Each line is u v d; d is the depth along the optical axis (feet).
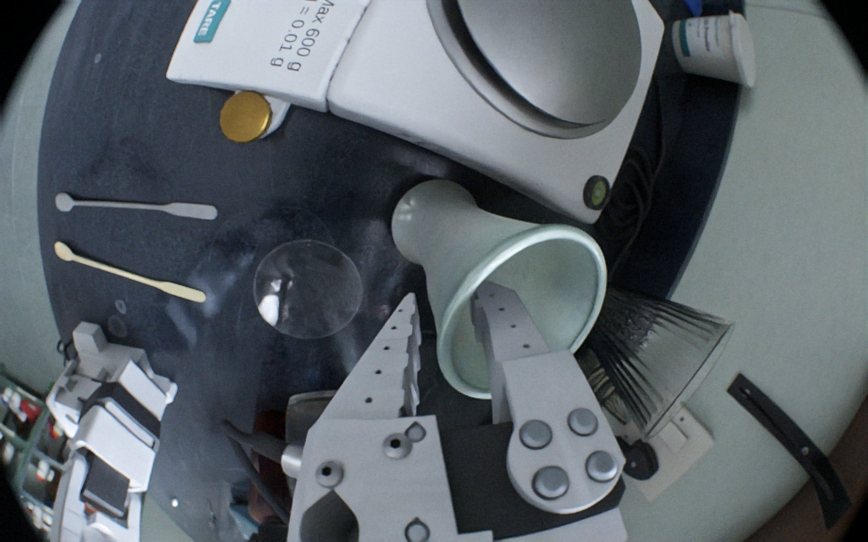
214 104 0.342
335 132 0.466
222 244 0.474
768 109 0.429
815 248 0.340
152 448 0.357
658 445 0.669
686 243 0.771
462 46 0.296
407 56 0.284
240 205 0.457
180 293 0.466
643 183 0.790
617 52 0.319
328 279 0.605
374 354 0.271
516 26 0.265
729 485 0.448
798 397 0.335
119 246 0.353
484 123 0.365
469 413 1.067
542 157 0.423
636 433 0.755
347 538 0.164
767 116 0.443
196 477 0.739
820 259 0.322
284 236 0.523
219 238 0.465
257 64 0.249
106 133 0.236
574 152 0.439
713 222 0.716
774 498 0.272
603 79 0.340
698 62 0.533
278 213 0.497
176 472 0.688
